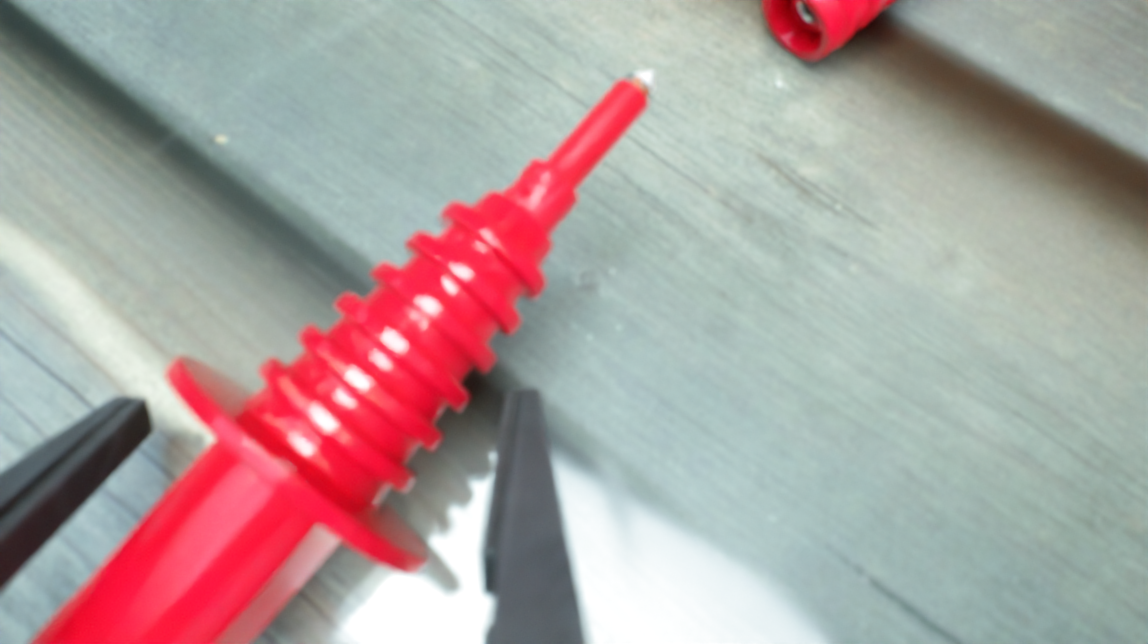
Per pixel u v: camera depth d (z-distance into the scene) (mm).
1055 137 129
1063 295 119
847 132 129
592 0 137
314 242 121
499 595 66
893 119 130
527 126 129
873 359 115
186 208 123
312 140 127
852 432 112
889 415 113
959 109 130
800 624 103
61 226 122
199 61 133
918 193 125
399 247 121
